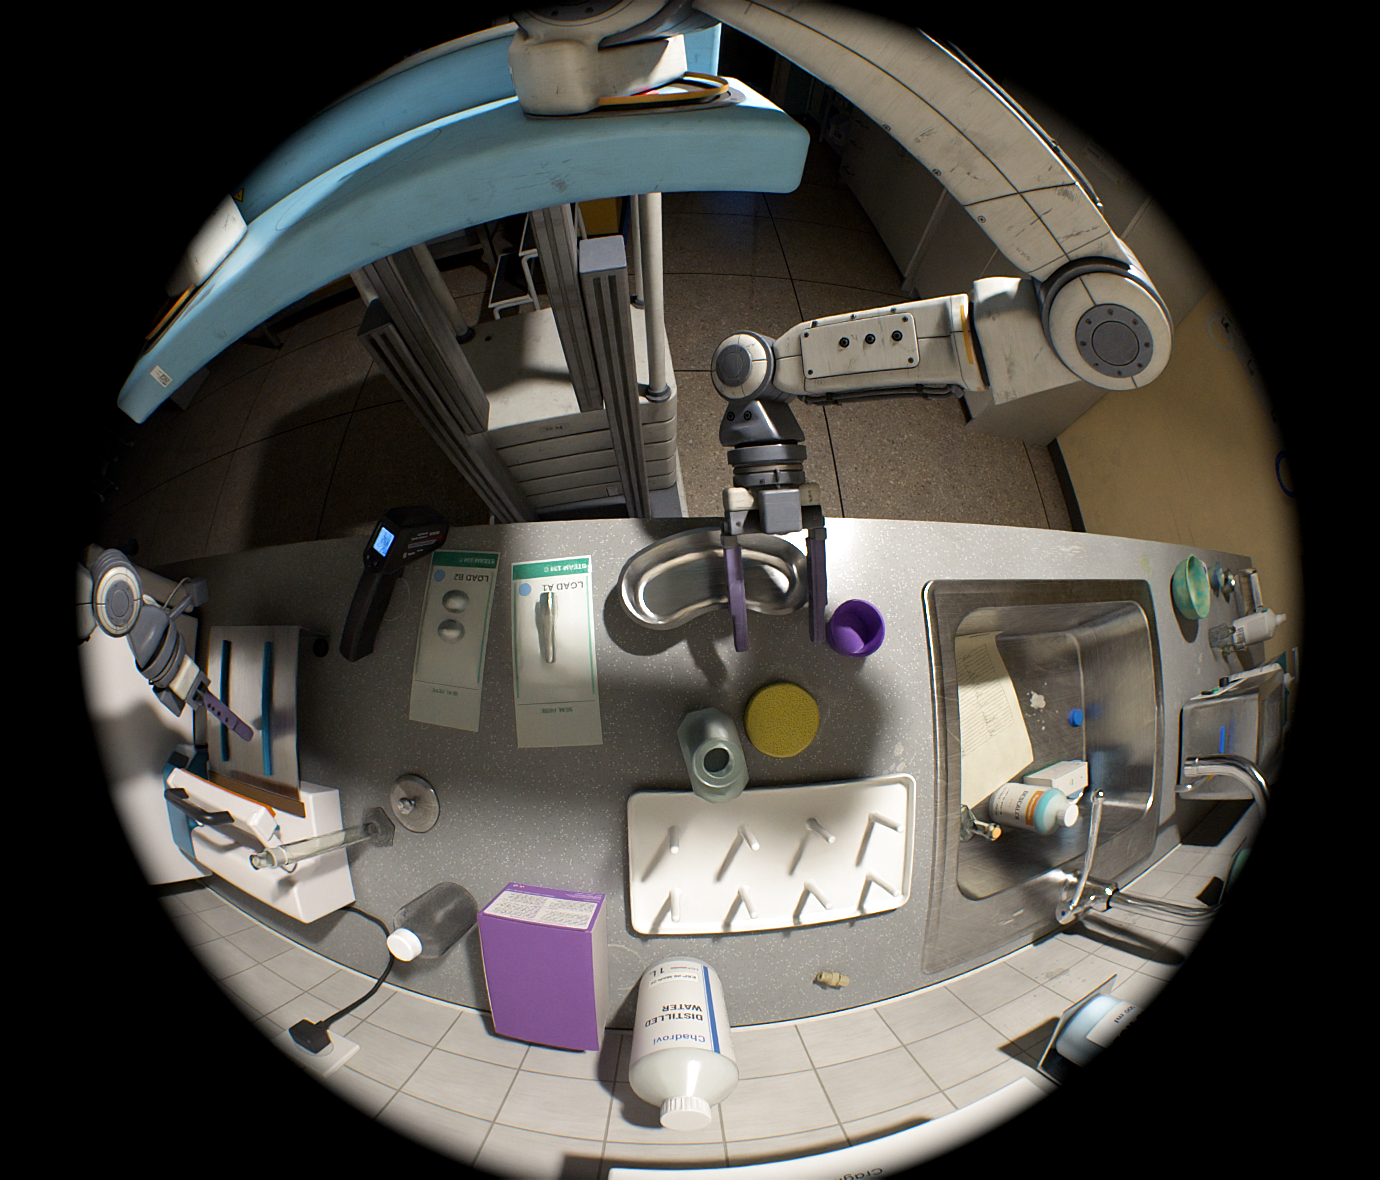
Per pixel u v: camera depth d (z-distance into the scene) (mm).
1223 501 696
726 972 388
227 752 344
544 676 462
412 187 128
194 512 1437
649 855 418
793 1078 259
